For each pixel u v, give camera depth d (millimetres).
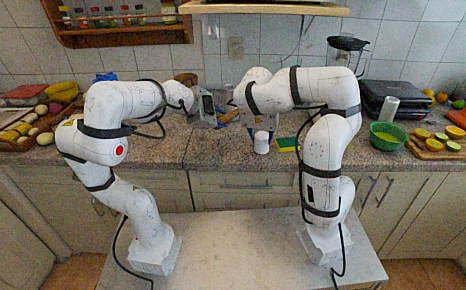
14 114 1128
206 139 961
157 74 1301
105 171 586
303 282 656
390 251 1280
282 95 526
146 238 624
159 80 1322
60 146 457
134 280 657
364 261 700
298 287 645
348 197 571
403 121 1078
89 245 1321
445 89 1290
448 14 1065
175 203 1054
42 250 1235
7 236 1058
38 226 1150
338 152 443
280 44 1187
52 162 870
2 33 1172
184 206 1052
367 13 1078
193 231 800
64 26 1089
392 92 1058
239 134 989
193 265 701
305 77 512
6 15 1122
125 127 454
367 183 946
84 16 1048
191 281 661
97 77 968
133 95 459
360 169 850
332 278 662
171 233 709
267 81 612
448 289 1278
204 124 729
